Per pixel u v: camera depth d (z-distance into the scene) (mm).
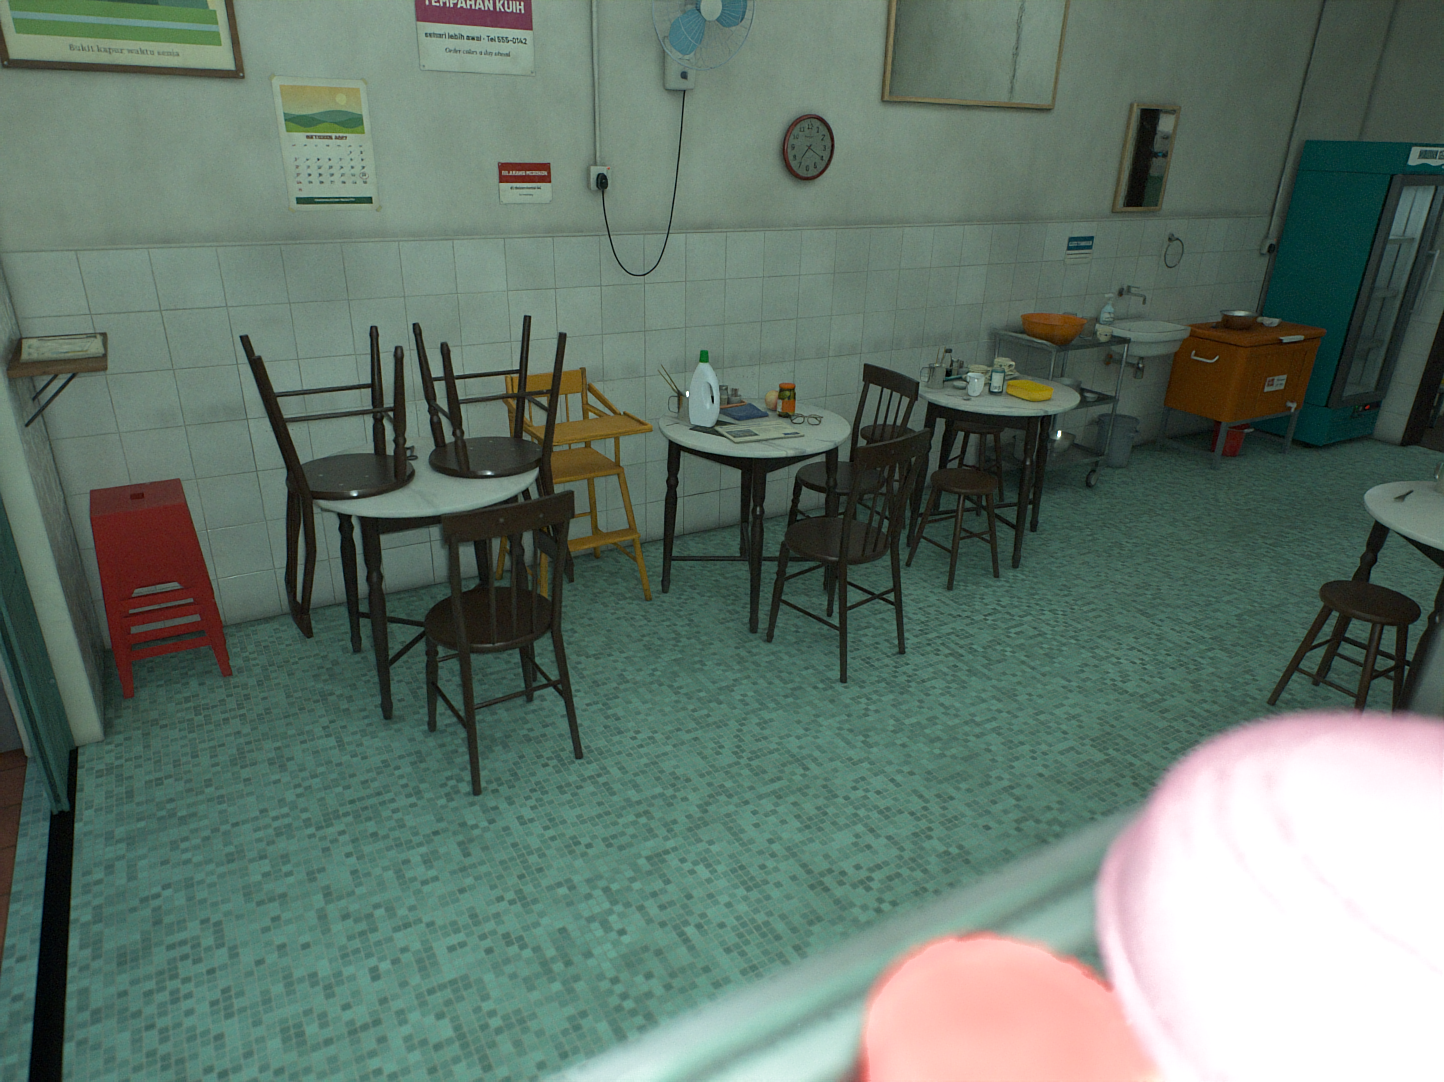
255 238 3280
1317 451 6214
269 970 2208
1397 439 6396
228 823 2663
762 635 3741
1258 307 6367
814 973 567
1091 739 3152
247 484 3548
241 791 2791
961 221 4826
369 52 3254
